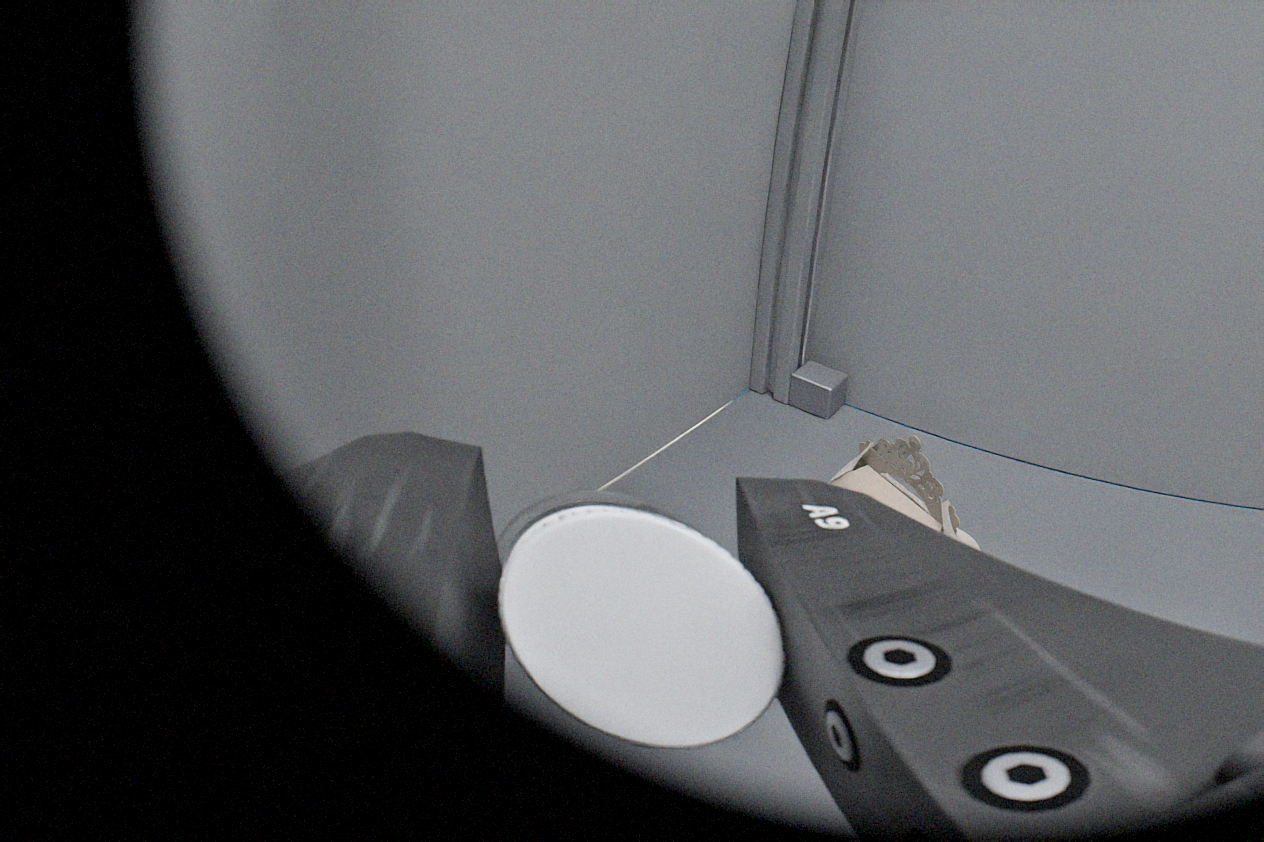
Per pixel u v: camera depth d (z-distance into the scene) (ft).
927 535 0.229
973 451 1.979
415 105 0.923
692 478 1.558
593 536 0.175
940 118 2.039
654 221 1.564
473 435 1.020
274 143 0.662
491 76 1.077
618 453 1.464
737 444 1.765
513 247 1.151
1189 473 1.823
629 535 0.182
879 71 2.089
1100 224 1.916
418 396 0.901
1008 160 1.986
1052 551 1.543
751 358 2.064
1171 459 1.840
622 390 1.481
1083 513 1.723
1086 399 1.914
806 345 2.108
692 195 1.696
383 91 0.860
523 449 1.152
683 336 1.714
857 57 2.107
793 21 2.021
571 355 1.311
